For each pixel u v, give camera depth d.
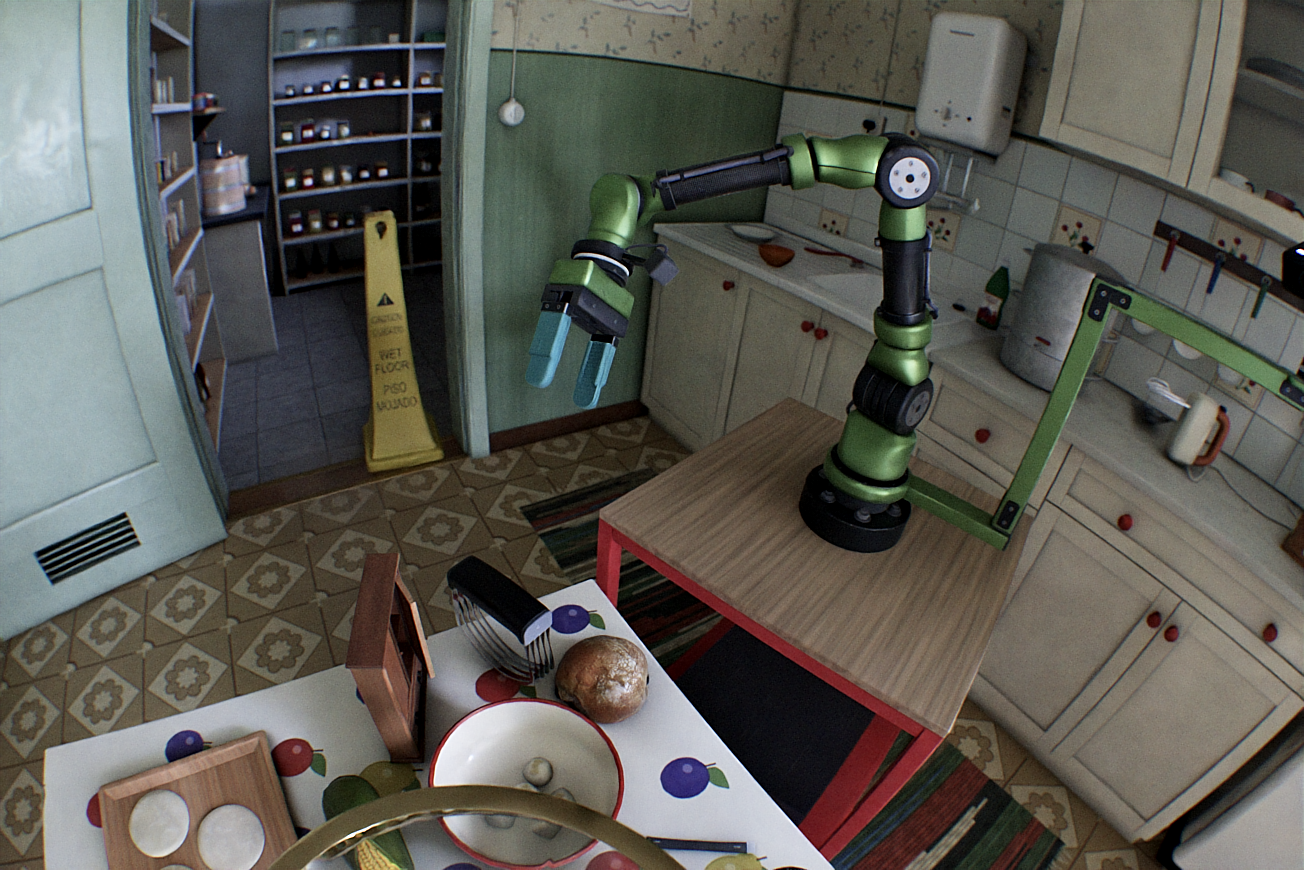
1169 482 0.956
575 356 2.261
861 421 0.801
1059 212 1.400
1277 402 0.981
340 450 2.153
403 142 3.589
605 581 0.905
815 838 1.011
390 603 0.456
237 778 0.429
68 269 0.950
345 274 3.710
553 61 1.590
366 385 2.599
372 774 0.481
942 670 0.649
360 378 2.650
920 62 1.604
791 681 1.233
